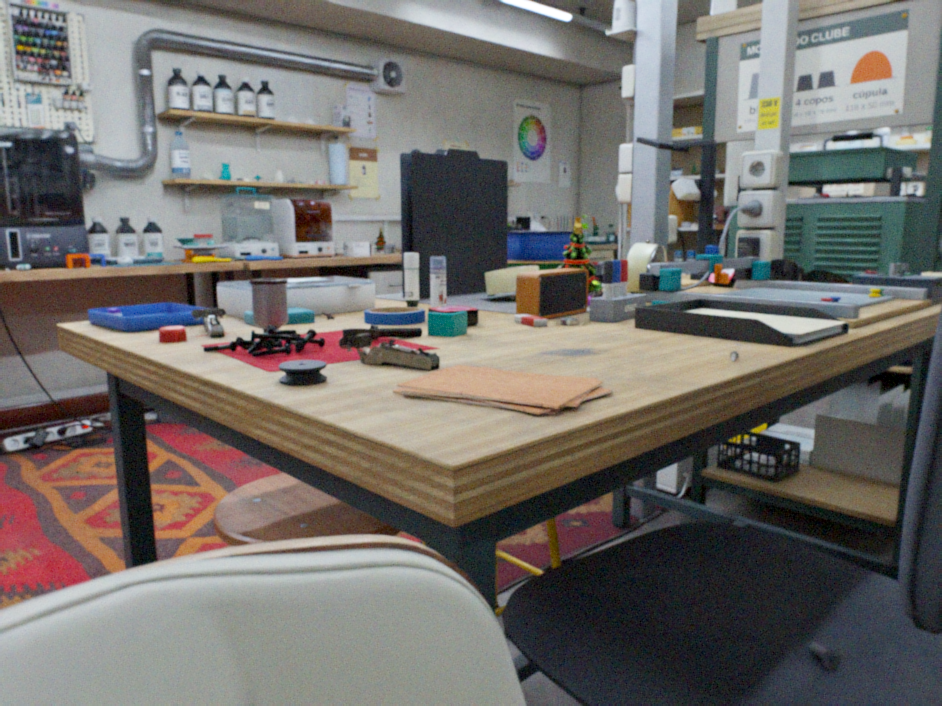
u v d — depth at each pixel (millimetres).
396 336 905
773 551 895
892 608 748
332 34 4036
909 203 1674
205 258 3133
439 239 1371
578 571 849
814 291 1333
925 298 1230
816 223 1808
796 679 634
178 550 1957
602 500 2310
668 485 2342
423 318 1065
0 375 3120
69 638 189
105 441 2963
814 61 1739
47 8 3008
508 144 5141
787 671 646
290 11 3632
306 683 247
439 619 275
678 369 706
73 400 3327
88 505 2279
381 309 1103
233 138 3724
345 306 1186
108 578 223
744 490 2054
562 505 598
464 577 310
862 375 1103
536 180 5389
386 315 1029
